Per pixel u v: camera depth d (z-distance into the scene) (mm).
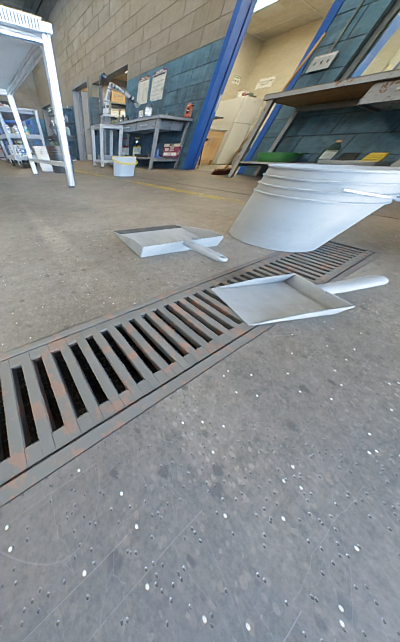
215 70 2169
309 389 203
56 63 4705
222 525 128
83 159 6080
